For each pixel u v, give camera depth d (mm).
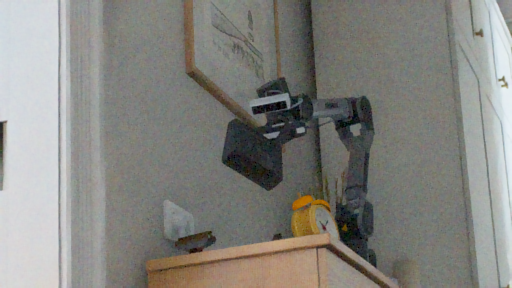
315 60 4013
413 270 3342
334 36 4009
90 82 2415
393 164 3827
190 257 2489
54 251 2226
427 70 3863
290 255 2425
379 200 3814
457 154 3760
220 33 3197
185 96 2937
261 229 3336
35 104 2320
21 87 2342
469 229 3691
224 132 3163
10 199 2288
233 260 2466
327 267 2394
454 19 3904
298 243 2412
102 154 2392
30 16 2375
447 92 3821
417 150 3810
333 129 3929
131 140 2603
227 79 3200
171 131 2822
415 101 3852
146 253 2595
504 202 4486
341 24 4011
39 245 2241
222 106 3176
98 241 2329
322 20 4040
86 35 2427
